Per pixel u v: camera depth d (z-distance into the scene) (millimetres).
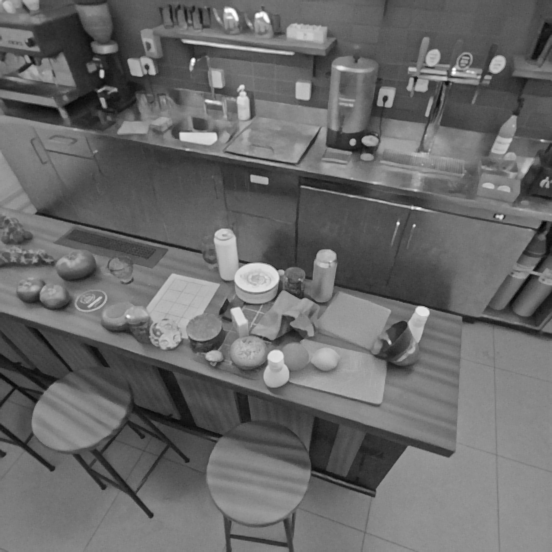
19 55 2338
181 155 2208
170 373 1534
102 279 1201
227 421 1681
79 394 1268
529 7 1694
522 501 1784
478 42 1836
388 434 890
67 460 1878
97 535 1666
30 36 2073
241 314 1012
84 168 2543
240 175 2180
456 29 1826
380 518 1726
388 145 2205
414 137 2235
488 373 2248
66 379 1305
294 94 2286
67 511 1728
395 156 2106
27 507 1737
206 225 2576
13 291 1161
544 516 1744
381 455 1463
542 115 1970
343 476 1790
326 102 2261
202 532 1679
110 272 1223
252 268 1159
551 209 1786
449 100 2051
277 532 1683
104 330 1065
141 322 970
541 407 2106
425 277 2284
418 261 2213
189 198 2441
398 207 1993
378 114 2218
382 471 1583
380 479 1661
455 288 2272
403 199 1964
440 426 890
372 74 1858
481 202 1820
